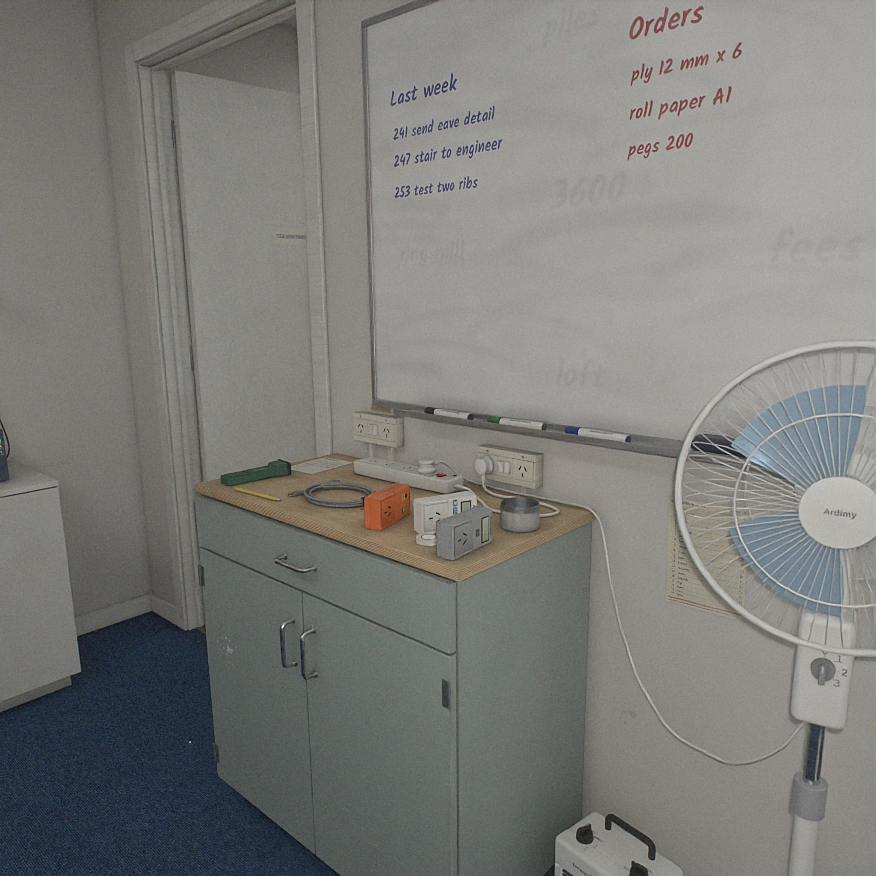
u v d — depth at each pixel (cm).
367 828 143.4
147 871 165.5
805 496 89.1
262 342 282.9
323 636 143.0
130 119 250.2
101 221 266.5
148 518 291.7
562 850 140.2
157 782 195.5
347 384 195.0
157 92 245.2
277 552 149.3
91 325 268.8
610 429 141.9
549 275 145.6
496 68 146.2
